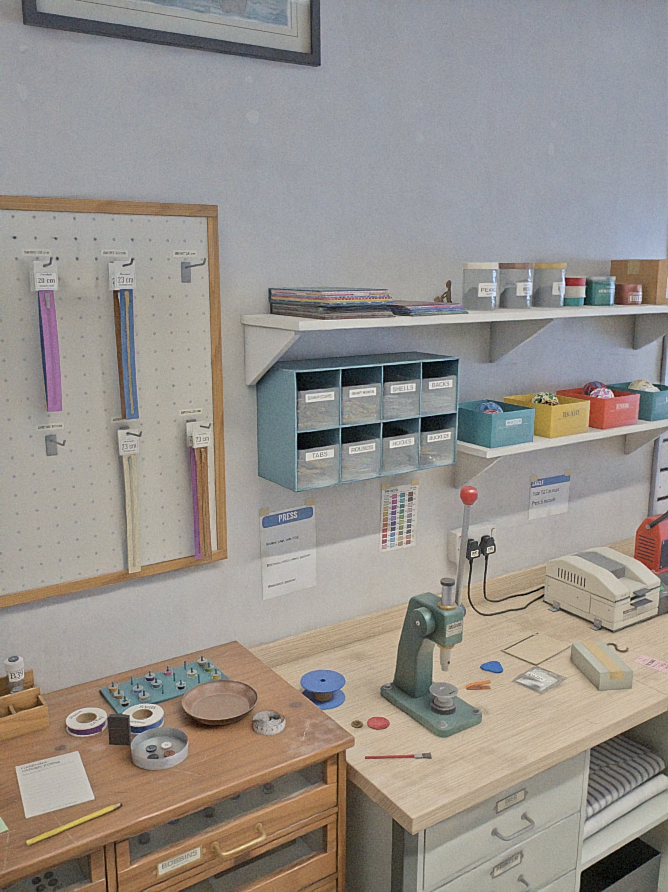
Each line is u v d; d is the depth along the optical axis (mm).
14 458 1504
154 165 1569
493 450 1950
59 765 1398
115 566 1659
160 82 1546
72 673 1667
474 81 1965
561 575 2223
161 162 1576
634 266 2236
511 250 2136
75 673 1671
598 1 2146
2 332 1452
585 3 2122
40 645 1618
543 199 2167
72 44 1447
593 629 2126
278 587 1914
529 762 1562
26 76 1416
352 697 1794
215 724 1514
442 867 1525
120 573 1660
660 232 2468
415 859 1468
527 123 2086
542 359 2279
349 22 1747
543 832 1687
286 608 1941
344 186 1816
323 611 2006
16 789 1336
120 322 1547
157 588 1740
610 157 2283
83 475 1583
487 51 1971
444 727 1640
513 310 1912
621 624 2117
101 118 1498
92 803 1302
